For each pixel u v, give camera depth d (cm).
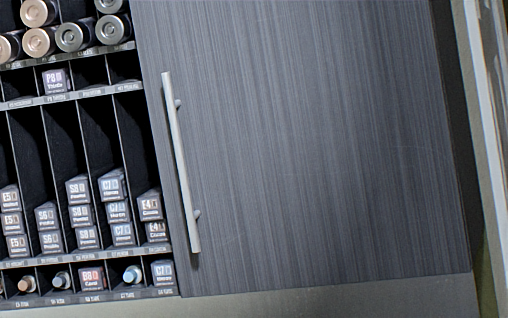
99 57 202.7
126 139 191.6
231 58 178.9
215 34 179.3
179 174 180.0
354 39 172.1
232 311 215.4
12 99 198.3
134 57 200.3
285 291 211.4
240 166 180.5
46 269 201.1
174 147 179.9
